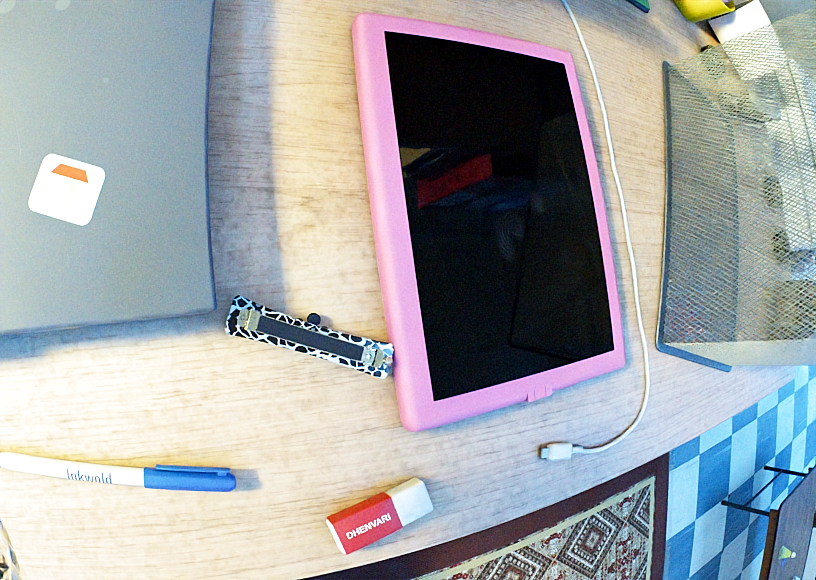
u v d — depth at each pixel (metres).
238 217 0.246
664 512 1.564
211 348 0.234
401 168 0.278
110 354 0.206
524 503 0.324
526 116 0.331
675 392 0.422
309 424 0.256
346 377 0.270
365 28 0.274
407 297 0.274
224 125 0.244
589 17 0.413
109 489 0.196
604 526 1.398
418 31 0.293
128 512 0.199
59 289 0.175
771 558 1.490
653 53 0.464
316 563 0.248
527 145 0.328
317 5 0.276
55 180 0.175
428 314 0.279
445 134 0.295
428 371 0.277
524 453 0.327
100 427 0.198
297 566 0.242
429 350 0.278
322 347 0.251
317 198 0.270
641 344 0.398
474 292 0.296
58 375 0.189
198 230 0.213
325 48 0.278
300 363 0.257
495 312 0.302
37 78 0.168
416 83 0.288
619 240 0.394
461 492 0.300
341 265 0.274
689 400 0.434
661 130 0.448
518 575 1.217
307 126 0.269
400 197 0.277
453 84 0.302
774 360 0.394
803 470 2.430
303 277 0.262
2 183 0.160
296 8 0.269
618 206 0.397
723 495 1.812
